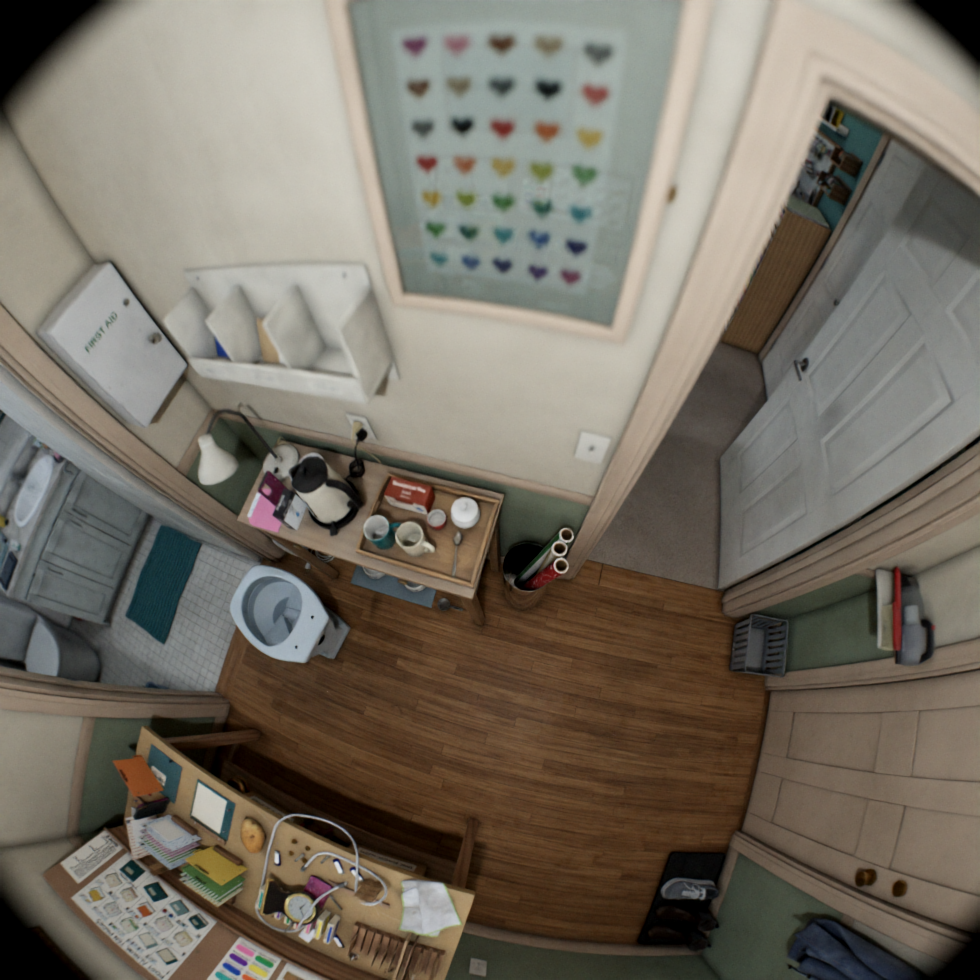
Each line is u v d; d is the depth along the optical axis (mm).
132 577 1979
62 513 1412
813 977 435
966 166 155
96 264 654
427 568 1177
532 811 1544
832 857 812
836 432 1185
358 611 1953
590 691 1790
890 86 143
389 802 1551
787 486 1490
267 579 1671
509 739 1698
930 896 351
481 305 631
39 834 467
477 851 1454
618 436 884
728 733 1662
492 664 1851
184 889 656
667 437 2388
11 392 580
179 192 475
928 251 640
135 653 1773
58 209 457
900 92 141
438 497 1274
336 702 1754
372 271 628
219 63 262
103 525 1725
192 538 2106
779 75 200
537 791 1588
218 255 627
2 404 760
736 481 2022
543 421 914
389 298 681
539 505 1333
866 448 999
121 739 980
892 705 910
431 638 1903
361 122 360
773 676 1596
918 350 753
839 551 1110
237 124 364
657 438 848
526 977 914
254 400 1189
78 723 785
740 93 244
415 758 1652
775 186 318
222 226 556
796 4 121
